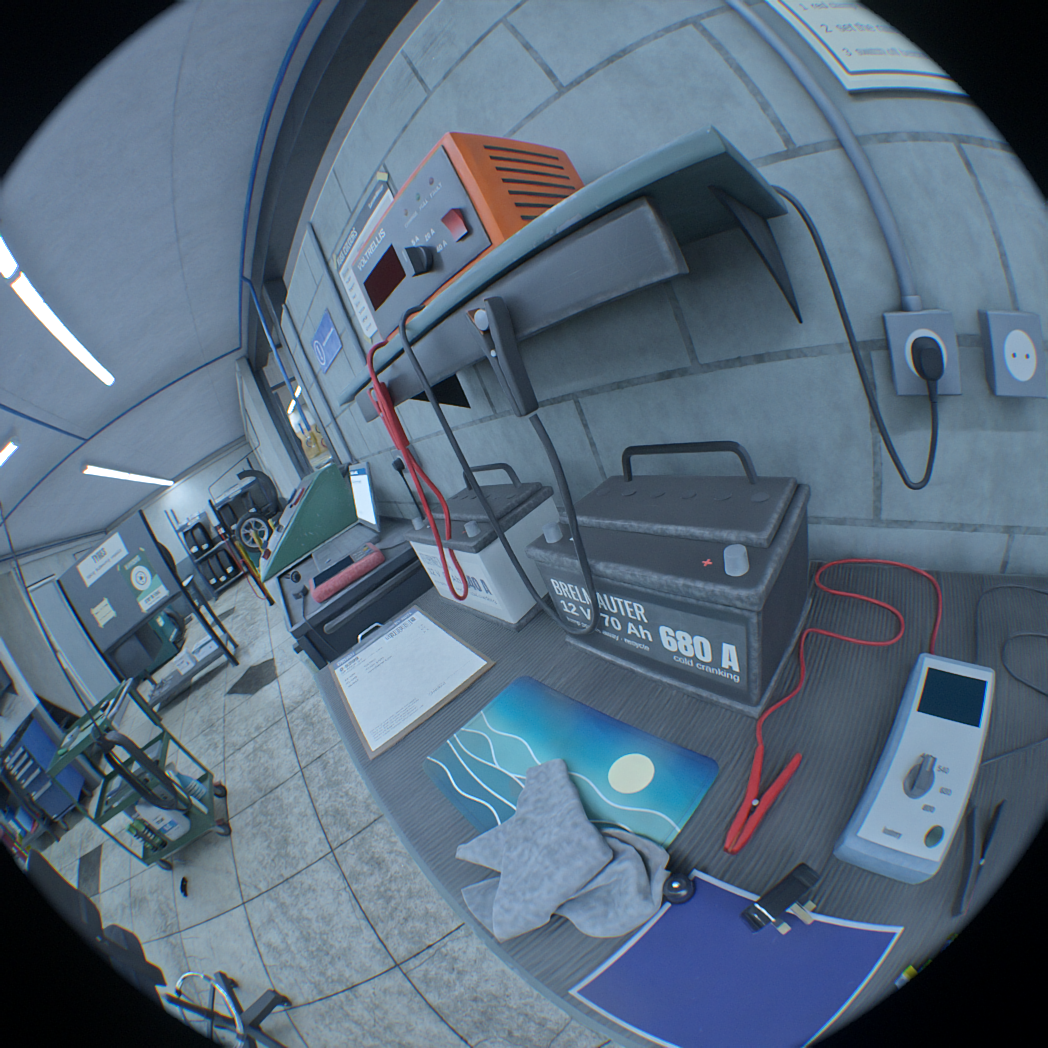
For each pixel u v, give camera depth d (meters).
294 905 0.698
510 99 0.344
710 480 0.382
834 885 0.102
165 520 5.421
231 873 0.802
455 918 0.668
